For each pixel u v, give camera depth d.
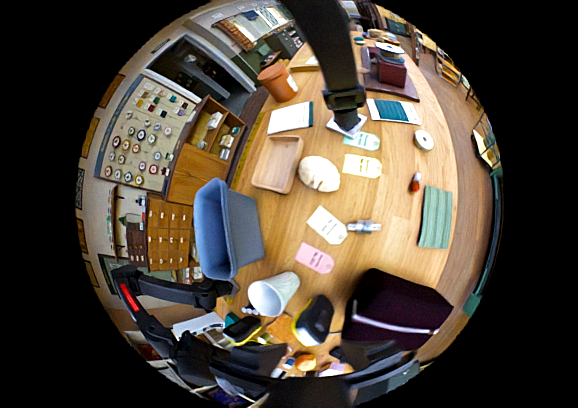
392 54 0.112
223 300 0.393
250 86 1.909
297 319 0.171
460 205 0.526
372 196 0.251
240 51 1.135
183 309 1.386
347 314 0.163
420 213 0.194
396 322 0.092
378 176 0.249
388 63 0.149
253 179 0.357
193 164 1.253
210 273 0.241
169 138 1.093
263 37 1.208
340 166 0.290
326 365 0.182
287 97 0.378
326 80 0.135
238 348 0.058
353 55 0.078
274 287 0.200
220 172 1.625
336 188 0.267
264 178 0.372
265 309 0.211
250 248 0.292
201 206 0.300
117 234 0.589
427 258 0.167
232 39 0.850
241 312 0.349
